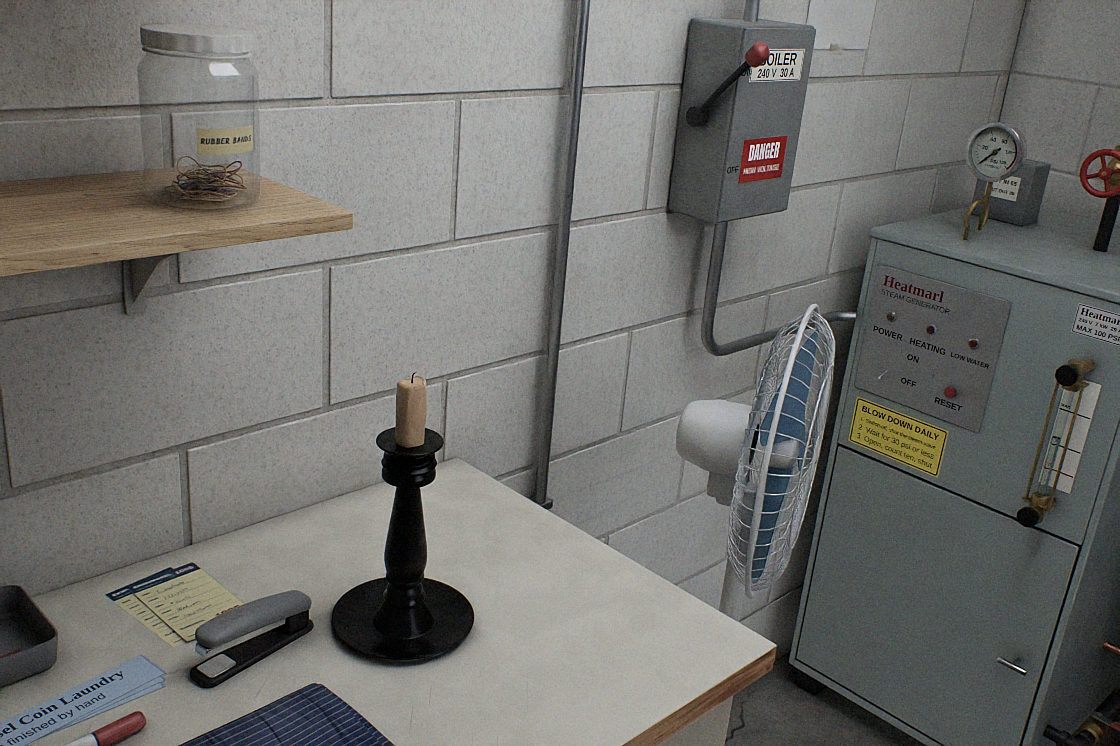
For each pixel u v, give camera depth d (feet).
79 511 4.089
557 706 3.724
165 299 4.056
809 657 8.298
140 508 4.268
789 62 5.702
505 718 3.645
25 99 3.490
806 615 8.236
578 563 4.591
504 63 4.833
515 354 5.493
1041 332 6.509
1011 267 6.547
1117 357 6.223
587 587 4.426
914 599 7.521
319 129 4.281
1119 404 6.268
